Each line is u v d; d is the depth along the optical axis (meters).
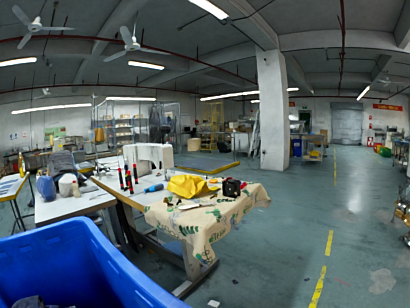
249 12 2.421
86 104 6.128
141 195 0.869
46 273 0.322
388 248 0.885
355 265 0.906
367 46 2.345
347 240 1.263
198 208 0.725
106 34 2.392
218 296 0.926
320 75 6.301
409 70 2.908
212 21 3.182
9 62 1.268
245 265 1.241
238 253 1.408
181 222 0.610
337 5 1.849
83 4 1.567
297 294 0.837
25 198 1.967
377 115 7.297
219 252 1.438
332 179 3.140
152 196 0.860
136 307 0.361
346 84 7.401
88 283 0.478
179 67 5.340
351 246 1.156
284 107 3.939
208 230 0.579
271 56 3.753
